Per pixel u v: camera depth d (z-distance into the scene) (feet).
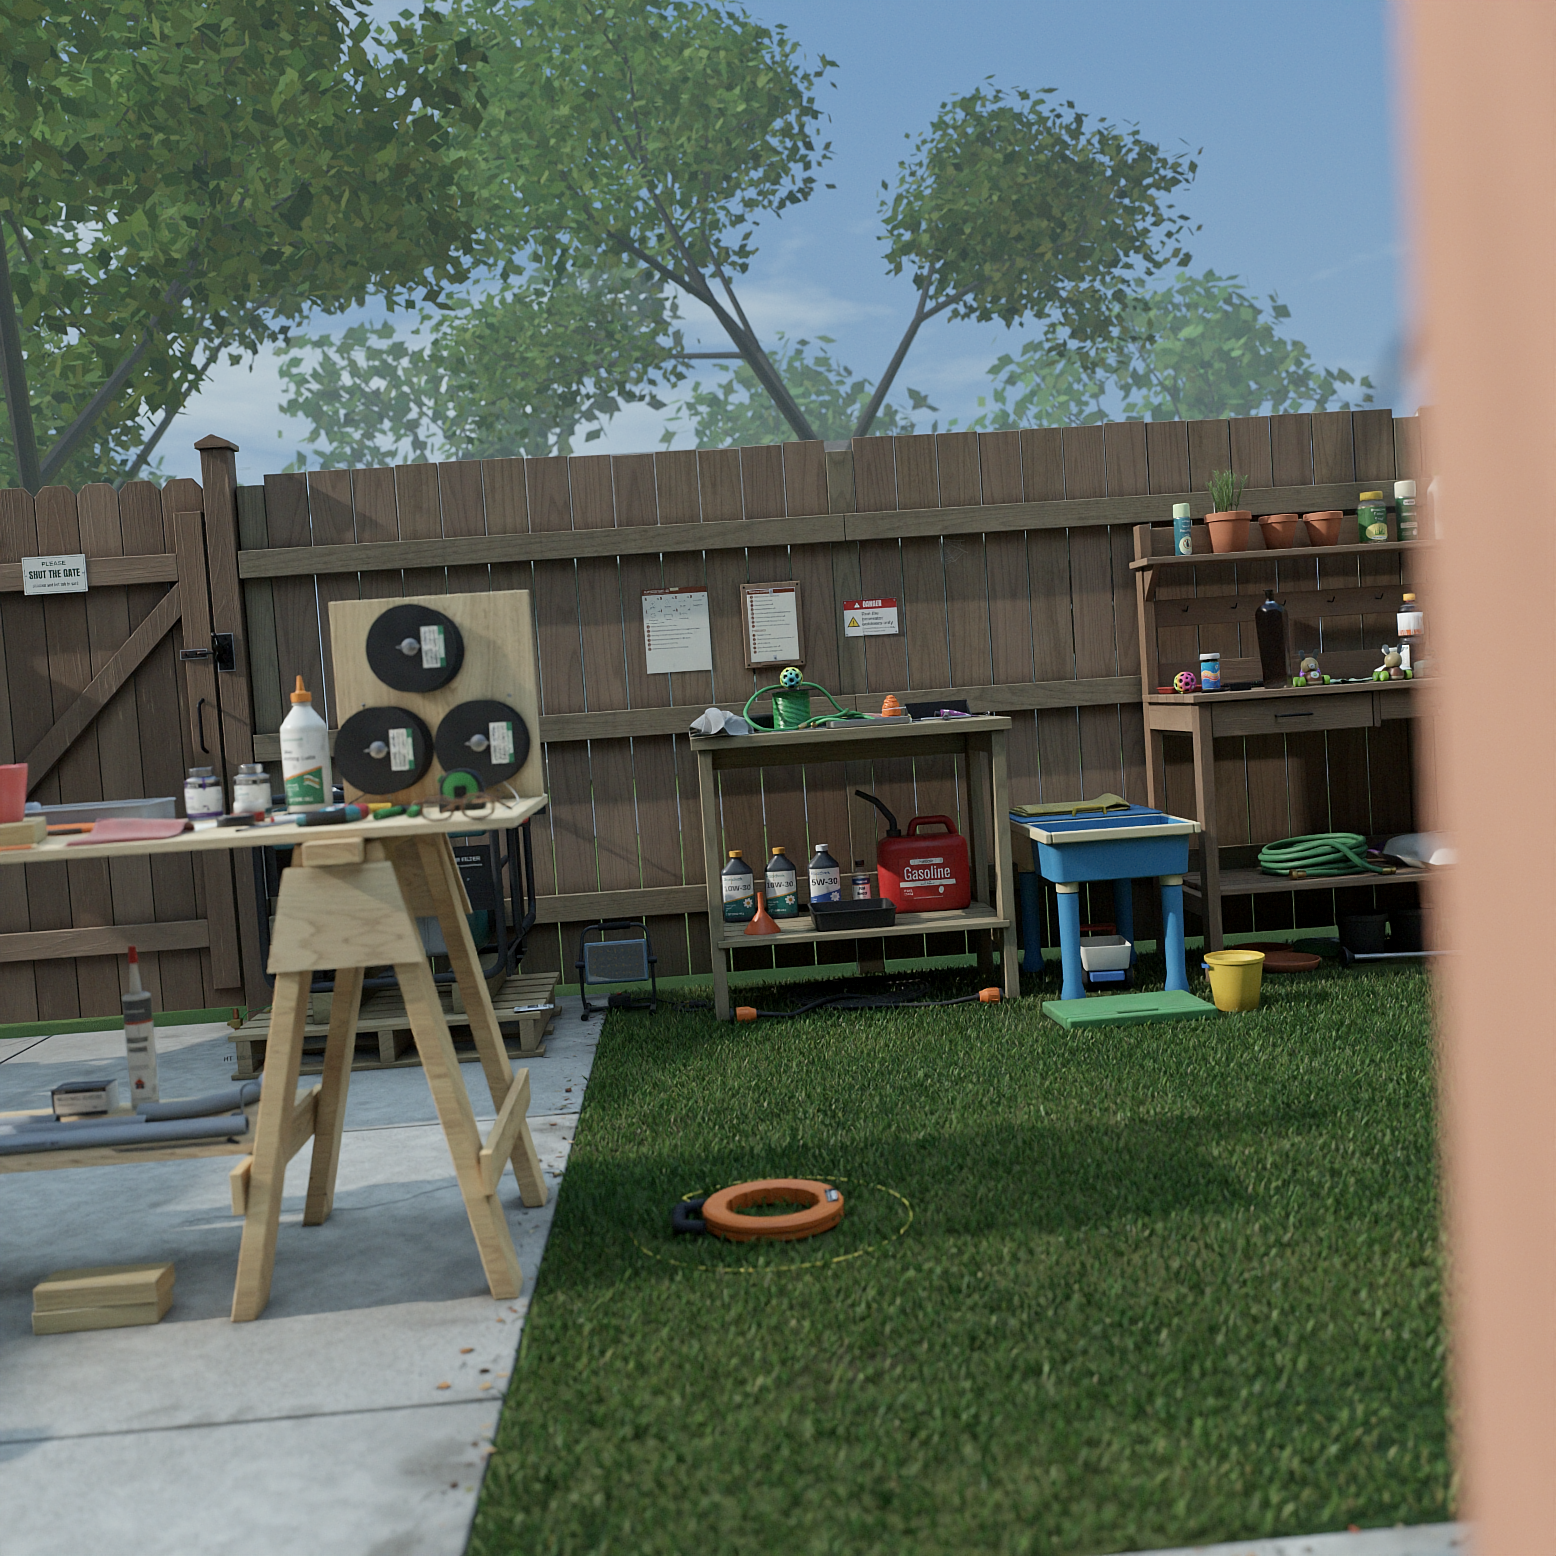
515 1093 9.834
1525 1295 1.247
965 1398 6.942
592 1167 11.022
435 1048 8.560
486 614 10.067
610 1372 7.433
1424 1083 11.579
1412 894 18.012
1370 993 14.830
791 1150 10.996
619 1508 6.291
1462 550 1.265
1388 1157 9.999
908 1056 13.538
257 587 17.147
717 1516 6.191
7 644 17.030
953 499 17.512
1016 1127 11.306
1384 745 17.912
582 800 17.447
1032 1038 13.800
